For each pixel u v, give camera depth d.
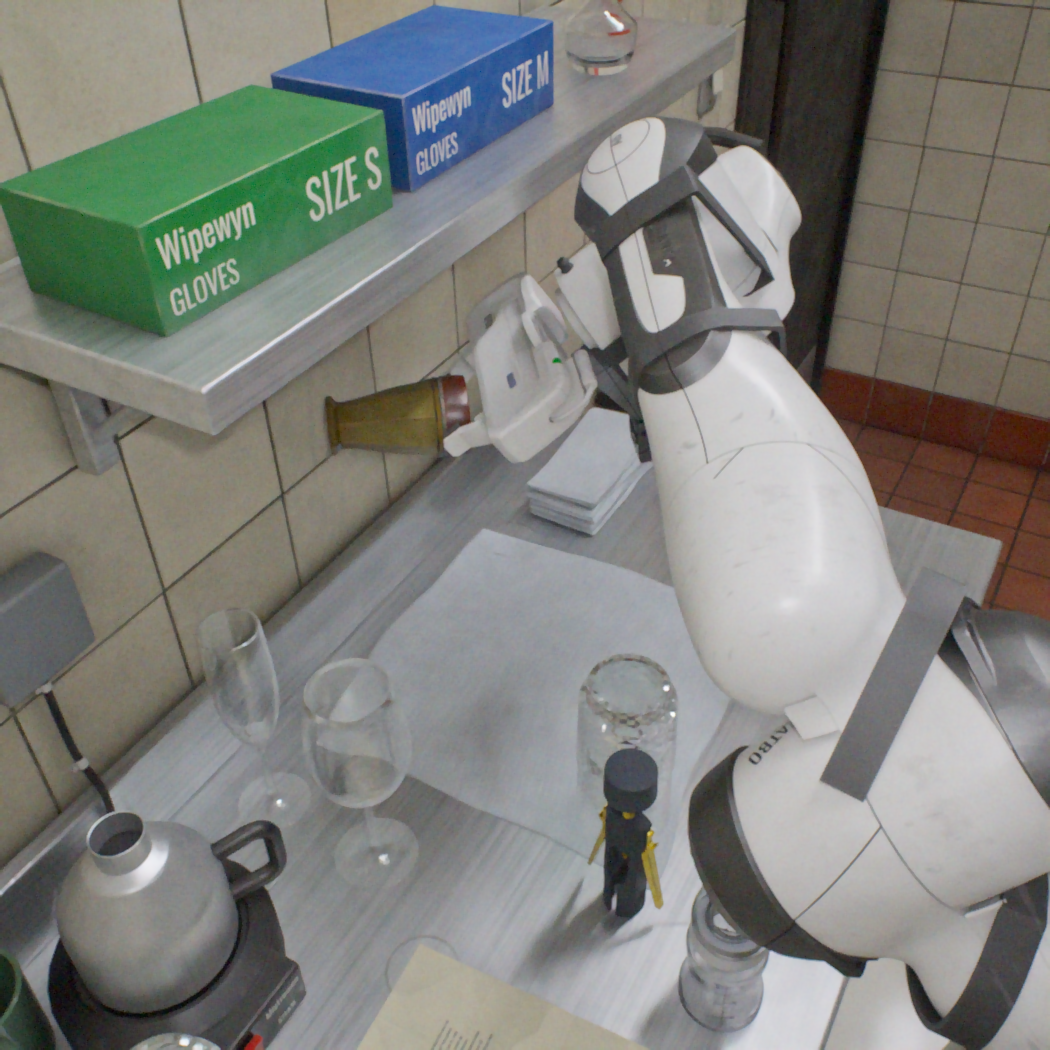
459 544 1.278
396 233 0.711
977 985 0.491
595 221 0.692
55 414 0.765
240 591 1.010
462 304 1.207
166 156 0.645
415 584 1.224
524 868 0.935
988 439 2.866
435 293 1.151
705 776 0.557
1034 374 2.709
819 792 0.491
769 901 0.504
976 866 0.465
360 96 0.740
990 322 2.690
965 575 1.216
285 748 1.044
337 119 0.691
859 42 2.373
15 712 0.820
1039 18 2.287
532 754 1.031
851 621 0.480
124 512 0.851
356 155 0.694
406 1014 0.837
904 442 2.957
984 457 2.894
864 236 2.726
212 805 0.994
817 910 0.498
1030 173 2.459
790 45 1.780
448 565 1.248
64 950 0.824
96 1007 0.789
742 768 0.534
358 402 0.892
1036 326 2.641
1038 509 2.717
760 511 0.508
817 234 2.563
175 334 0.610
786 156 2.155
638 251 0.639
